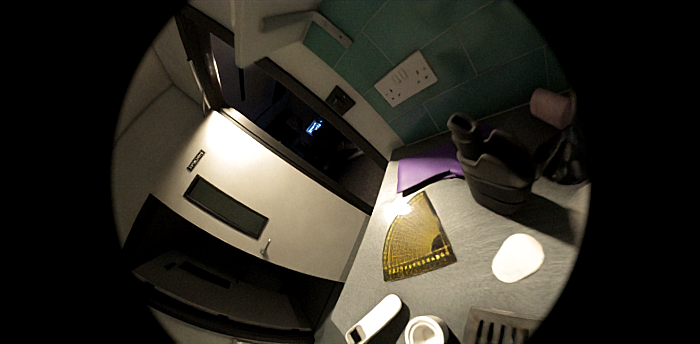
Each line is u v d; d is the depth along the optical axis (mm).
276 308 1303
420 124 379
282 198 1089
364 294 264
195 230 2703
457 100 267
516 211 138
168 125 662
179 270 810
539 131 139
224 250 3011
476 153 126
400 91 312
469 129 128
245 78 1682
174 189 604
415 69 249
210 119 792
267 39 175
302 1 150
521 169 107
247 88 1932
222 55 978
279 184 1089
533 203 120
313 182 1269
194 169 708
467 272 154
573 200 70
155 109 572
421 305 172
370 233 374
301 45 291
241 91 1819
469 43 158
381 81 308
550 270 67
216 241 3023
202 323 542
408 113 366
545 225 95
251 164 973
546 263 74
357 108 432
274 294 1611
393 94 327
